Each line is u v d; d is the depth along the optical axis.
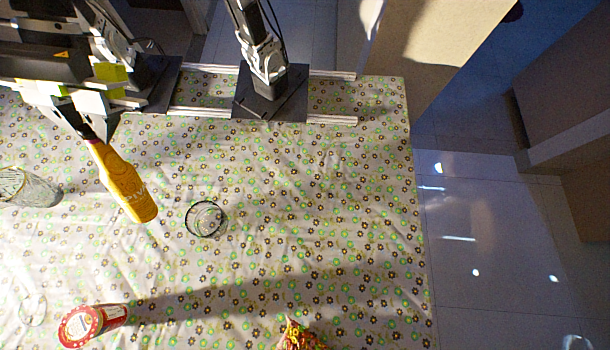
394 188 0.660
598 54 1.246
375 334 0.538
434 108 1.789
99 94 0.310
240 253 0.592
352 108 0.749
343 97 0.763
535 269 1.406
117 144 0.688
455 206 1.529
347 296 0.564
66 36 0.286
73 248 0.588
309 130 0.718
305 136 0.711
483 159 1.650
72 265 0.574
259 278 0.573
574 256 1.437
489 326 1.299
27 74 0.251
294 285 0.570
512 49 2.015
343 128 0.723
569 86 1.372
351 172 0.674
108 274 0.569
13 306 0.542
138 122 0.715
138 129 0.707
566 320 1.317
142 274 0.571
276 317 0.546
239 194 0.644
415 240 0.612
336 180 0.664
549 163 1.485
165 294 0.557
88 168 0.661
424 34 0.761
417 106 1.083
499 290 1.362
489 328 1.295
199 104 0.742
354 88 0.776
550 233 1.482
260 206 0.634
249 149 0.692
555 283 1.382
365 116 0.739
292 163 0.679
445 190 1.565
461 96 1.833
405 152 0.699
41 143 0.684
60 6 0.275
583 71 1.308
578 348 1.272
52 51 0.251
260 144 0.698
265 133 0.711
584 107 1.290
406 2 0.676
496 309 1.328
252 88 0.722
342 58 1.504
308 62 1.918
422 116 1.762
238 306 0.552
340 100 0.758
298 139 0.707
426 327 0.545
